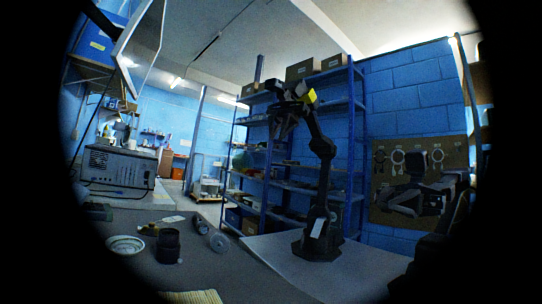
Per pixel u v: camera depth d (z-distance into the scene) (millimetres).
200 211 2900
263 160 2480
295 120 543
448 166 992
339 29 2397
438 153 1066
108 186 689
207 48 3221
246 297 269
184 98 6346
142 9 386
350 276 467
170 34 2831
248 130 2889
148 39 561
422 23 1954
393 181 1256
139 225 468
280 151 2064
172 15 2372
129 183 769
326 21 2166
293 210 1900
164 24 2570
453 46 2172
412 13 1851
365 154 1449
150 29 531
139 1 2049
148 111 5452
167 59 3695
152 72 4480
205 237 509
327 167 764
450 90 1094
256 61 3550
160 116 5704
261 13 2286
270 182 1824
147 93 5485
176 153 5910
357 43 2636
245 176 2162
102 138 1955
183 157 5766
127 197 634
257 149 2092
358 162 1528
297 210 1861
